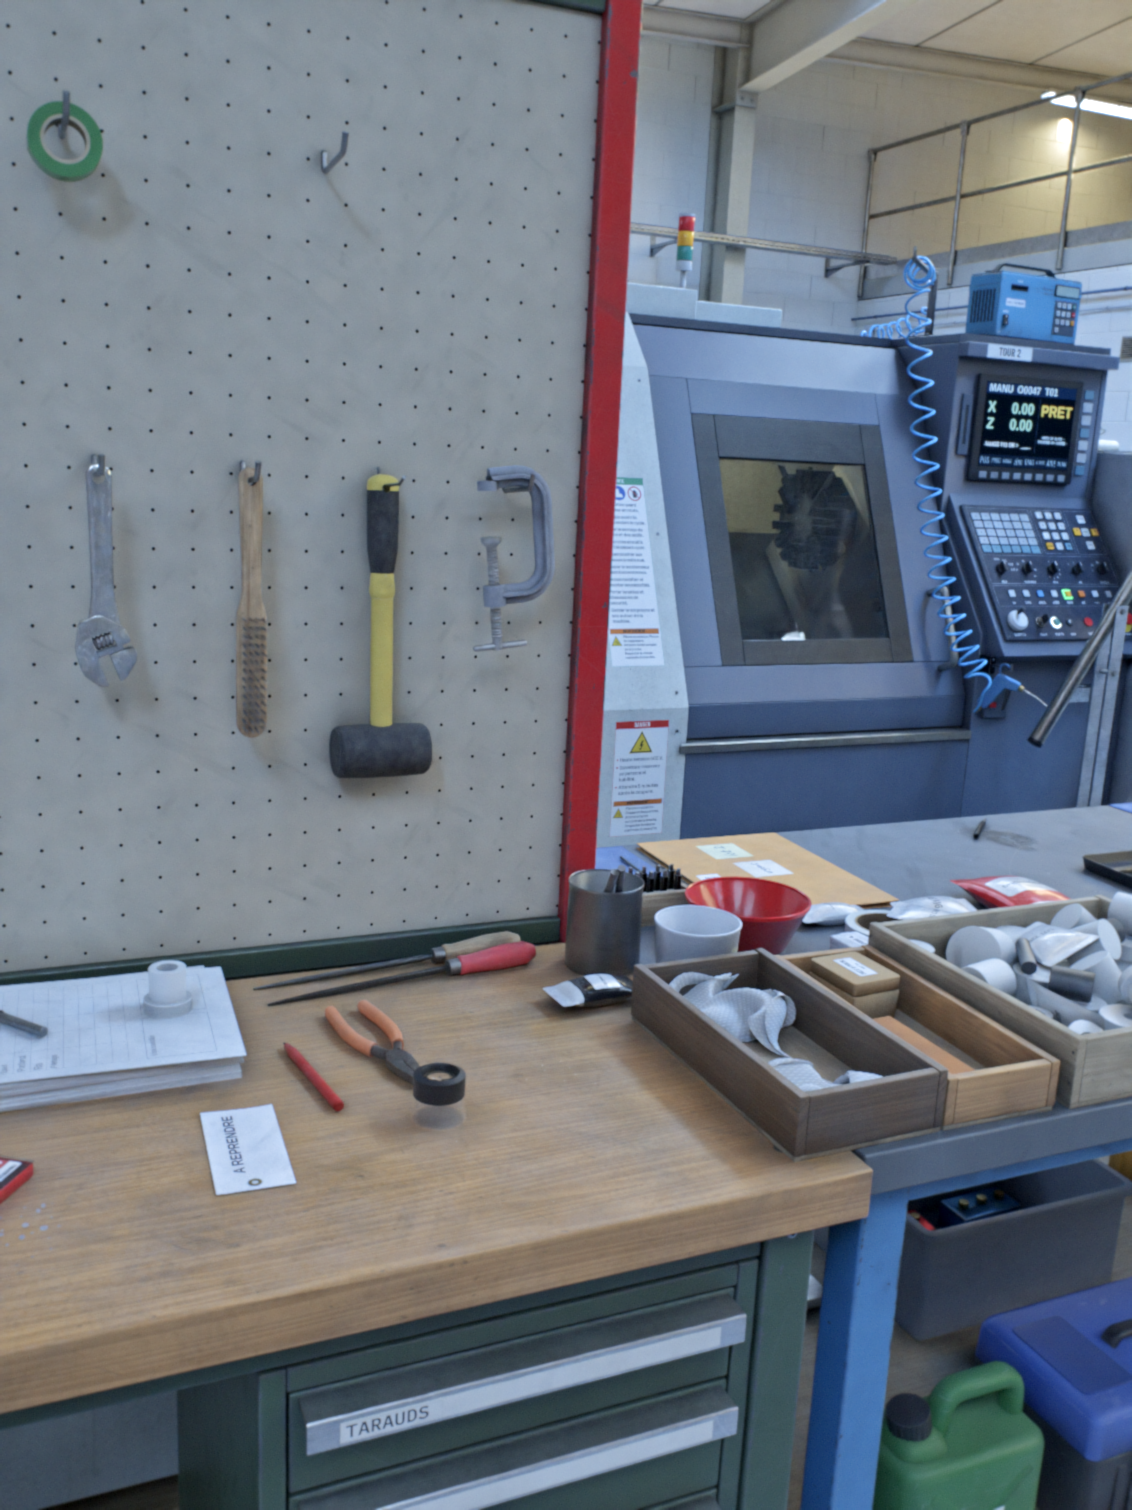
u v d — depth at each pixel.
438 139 1.337
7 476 1.246
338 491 1.375
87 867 1.356
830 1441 1.235
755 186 11.043
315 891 1.462
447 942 1.531
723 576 3.527
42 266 1.219
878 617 4.407
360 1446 0.991
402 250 1.347
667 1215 1.018
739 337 3.761
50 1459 1.533
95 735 1.330
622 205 1.416
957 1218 2.152
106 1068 1.139
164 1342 0.870
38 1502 1.539
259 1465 0.960
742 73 10.341
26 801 1.317
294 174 1.289
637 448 3.455
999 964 1.362
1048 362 3.841
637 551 3.403
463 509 1.433
